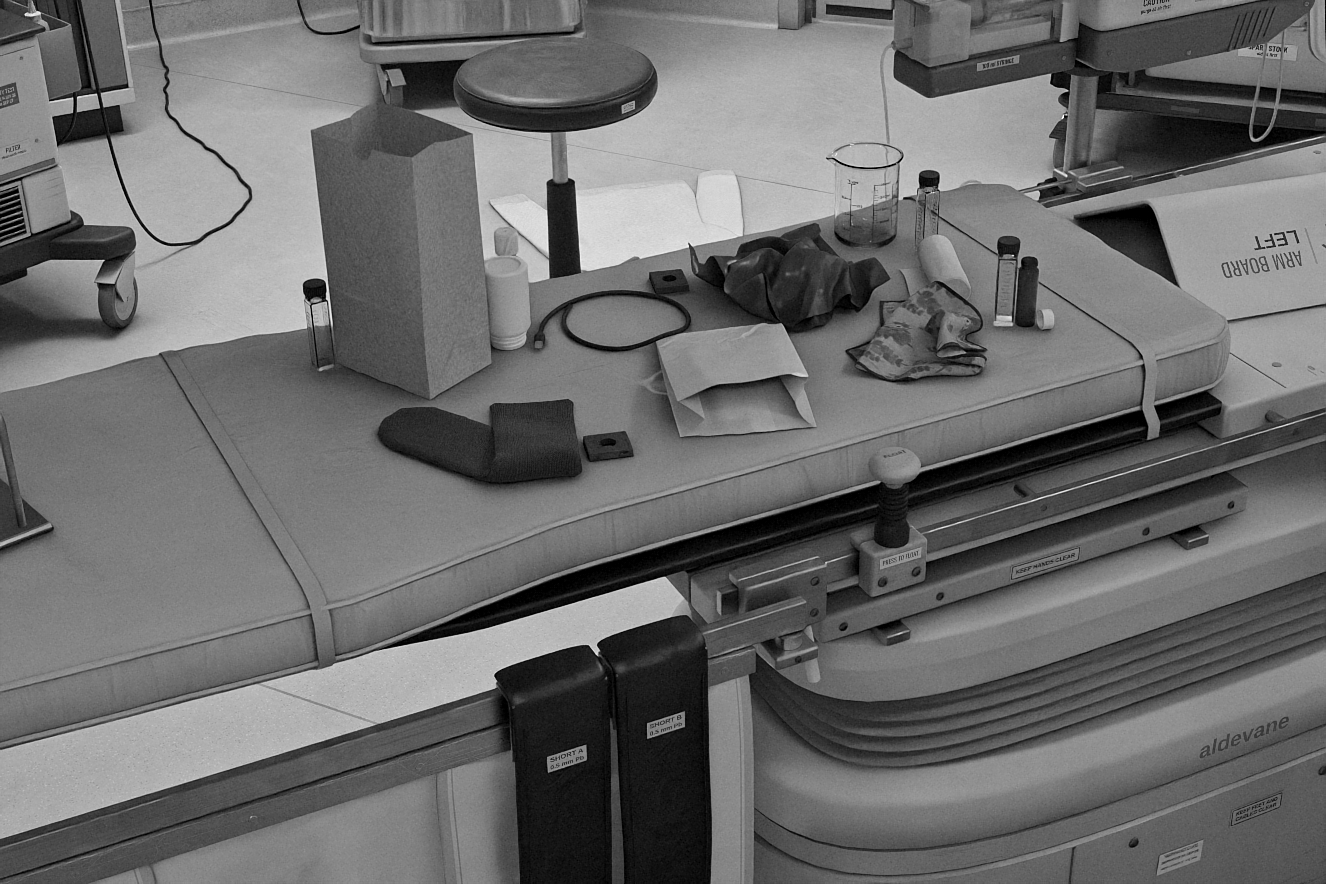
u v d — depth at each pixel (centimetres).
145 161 474.8
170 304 409.5
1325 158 261.0
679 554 185.2
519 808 173.6
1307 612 228.3
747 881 193.5
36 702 160.6
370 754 166.9
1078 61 251.9
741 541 186.9
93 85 478.1
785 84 509.5
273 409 194.7
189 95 511.6
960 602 205.8
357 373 200.7
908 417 191.8
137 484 183.4
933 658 203.1
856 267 211.9
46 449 189.0
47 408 195.7
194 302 410.1
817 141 476.8
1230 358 215.1
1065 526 209.1
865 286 210.1
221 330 399.1
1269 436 204.5
